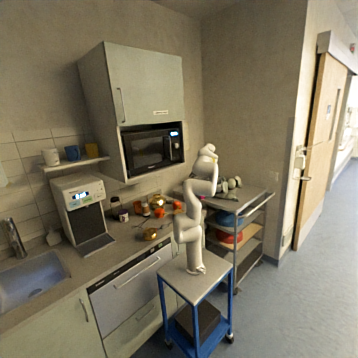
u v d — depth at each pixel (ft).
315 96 5.856
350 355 4.387
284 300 5.757
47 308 2.851
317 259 7.197
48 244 4.339
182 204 5.796
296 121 5.457
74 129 4.455
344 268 6.714
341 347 4.544
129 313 4.107
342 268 6.720
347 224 9.139
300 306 5.549
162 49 5.713
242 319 5.321
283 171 5.904
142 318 4.251
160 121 4.389
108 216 5.410
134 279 4.031
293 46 4.898
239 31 5.725
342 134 12.038
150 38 5.381
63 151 4.380
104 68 3.463
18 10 3.486
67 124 4.352
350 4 6.159
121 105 3.681
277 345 4.676
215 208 7.977
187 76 6.587
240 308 5.622
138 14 5.023
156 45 5.551
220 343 4.806
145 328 4.562
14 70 3.592
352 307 5.413
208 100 7.151
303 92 5.423
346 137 13.342
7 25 3.425
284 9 4.826
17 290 3.786
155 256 4.342
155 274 4.450
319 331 4.899
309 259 7.226
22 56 3.633
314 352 4.490
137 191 5.992
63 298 2.990
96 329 3.613
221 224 5.753
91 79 3.958
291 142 5.526
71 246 4.205
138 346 4.506
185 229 3.625
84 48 4.314
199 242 3.701
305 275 6.555
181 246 4.952
